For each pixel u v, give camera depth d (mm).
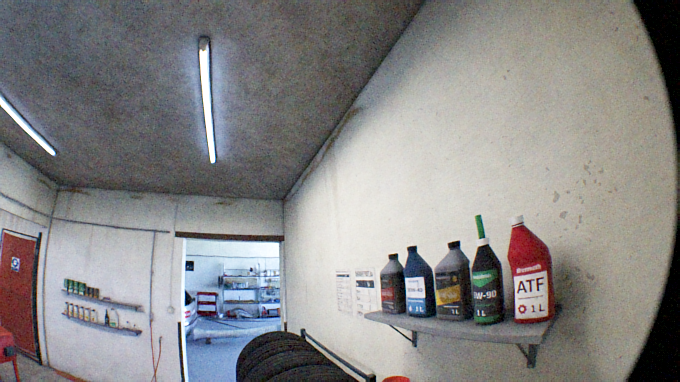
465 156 579
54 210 2222
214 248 8504
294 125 1575
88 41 705
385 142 1023
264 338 1340
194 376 2619
